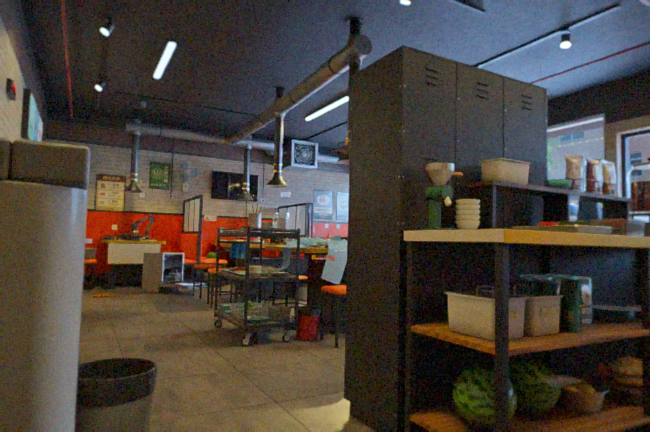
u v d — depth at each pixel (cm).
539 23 435.8
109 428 122.6
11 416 29.6
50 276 31.2
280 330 397.9
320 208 1015.4
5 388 29.5
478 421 154.1
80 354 299.0
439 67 193.1
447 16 427.2
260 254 426.8
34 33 485.2
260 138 951.9
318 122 816.2
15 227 30.1
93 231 791.6
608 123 581.9
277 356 307.5
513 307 151.8
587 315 187.8
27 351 30.2
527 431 158.3
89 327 388.9
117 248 673.6
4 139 30.1
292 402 220.0
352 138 214.9
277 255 937.4
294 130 879.2
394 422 175.9
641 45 434.7
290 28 459.5
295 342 351.9
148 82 629.3
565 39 438.7
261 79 606.5
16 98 432.8
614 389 193.5
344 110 738.3
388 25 447.8
